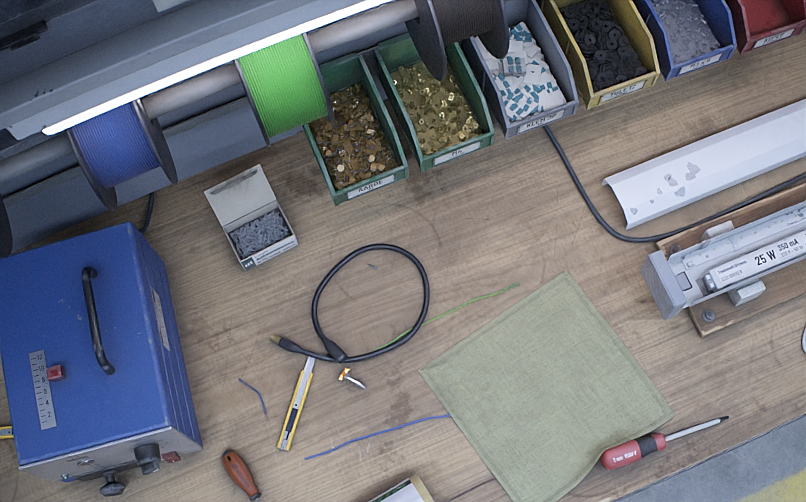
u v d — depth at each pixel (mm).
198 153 1337
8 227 1026
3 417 1340
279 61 928
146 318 1196
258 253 1354
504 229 1402
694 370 1358
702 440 1337
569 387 1351
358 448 1334
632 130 1437
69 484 1321
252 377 1354
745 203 1406
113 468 1278
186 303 1377
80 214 1350
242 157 1425
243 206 1355
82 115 786
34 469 1176
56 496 1317
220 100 1237
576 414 1343
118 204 1372
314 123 1291
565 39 1291
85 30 712
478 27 1003
